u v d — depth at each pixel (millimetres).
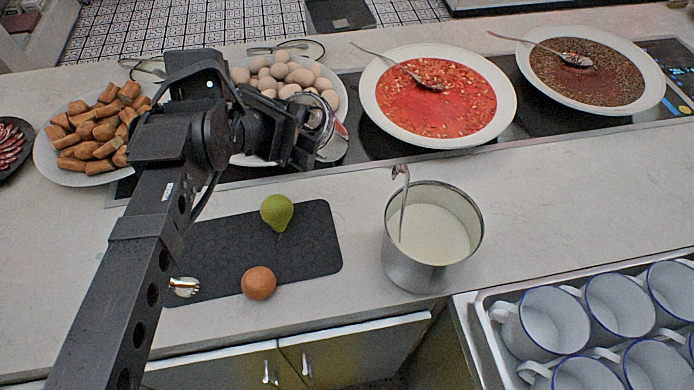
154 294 246
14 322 680
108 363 183
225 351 718
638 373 623
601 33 1088
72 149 848
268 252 759
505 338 647
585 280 697
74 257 757
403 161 898
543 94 1038
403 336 848
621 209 820
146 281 223
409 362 1229
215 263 745
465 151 916
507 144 929
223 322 683
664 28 1236
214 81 377
